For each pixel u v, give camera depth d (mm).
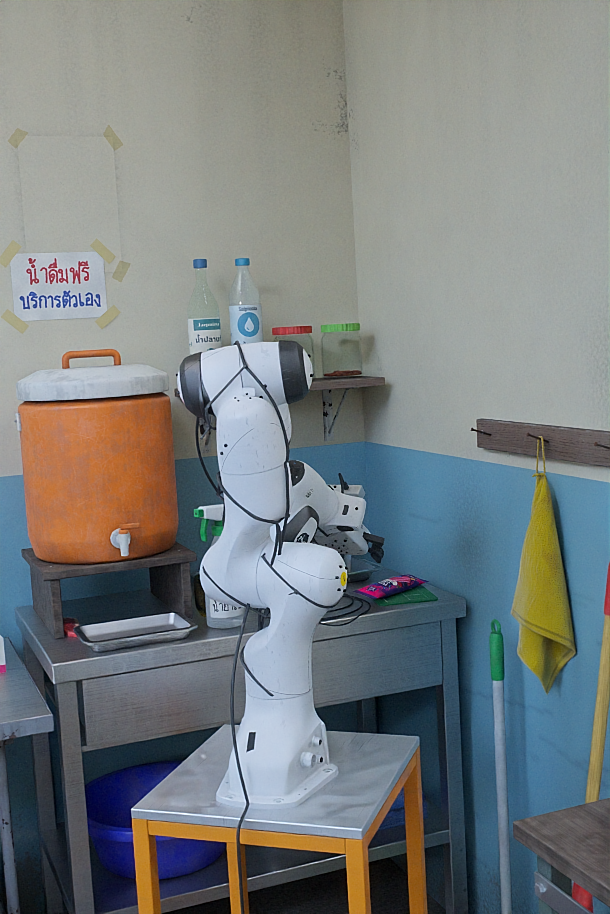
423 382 2561
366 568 2690
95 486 2277
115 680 2170
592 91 1903
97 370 2294
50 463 2288
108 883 2338
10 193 2515
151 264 2646
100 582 2661
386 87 2596
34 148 2527
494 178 2209
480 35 2208
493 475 2315
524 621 2089
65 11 2528
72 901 2211
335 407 2849
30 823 2644
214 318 2574
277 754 1781
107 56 2570
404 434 2674
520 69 2092
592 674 2057
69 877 2374
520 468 2218
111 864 2360
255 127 2713
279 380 1801
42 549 2341
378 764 1901
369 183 2724
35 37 2509
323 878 2889
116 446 2281
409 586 2501
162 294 2661
